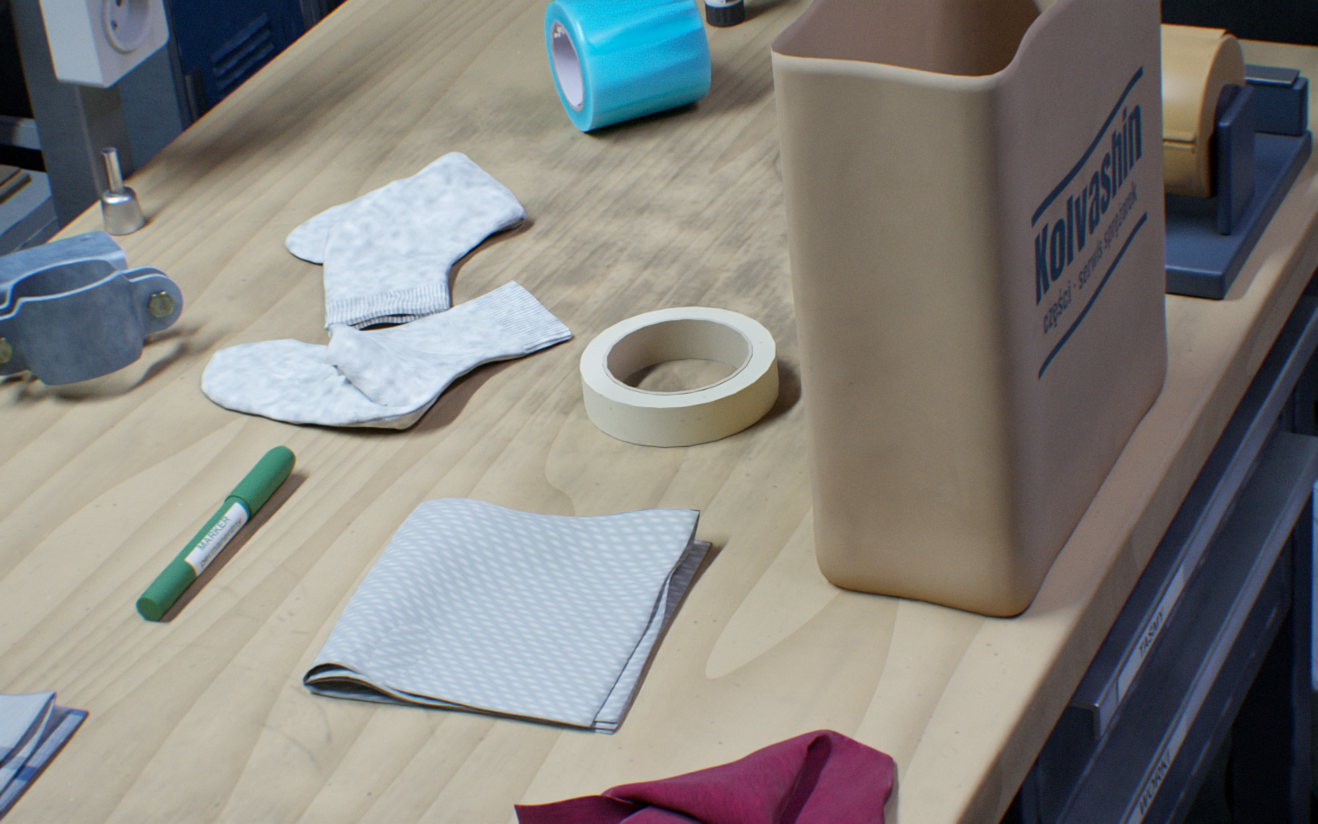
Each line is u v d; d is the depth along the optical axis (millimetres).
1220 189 1681
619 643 1446
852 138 1340
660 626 1456
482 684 1429
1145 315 1548
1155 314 1559
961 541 1426
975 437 1390
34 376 1731
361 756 1401
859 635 1442
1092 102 1408
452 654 1452
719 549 1515
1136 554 1512
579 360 1686
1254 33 2994
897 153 1334
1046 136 1366
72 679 1475
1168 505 1552
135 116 3653
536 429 1629
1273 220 1742
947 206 1333
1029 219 1357
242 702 1445
